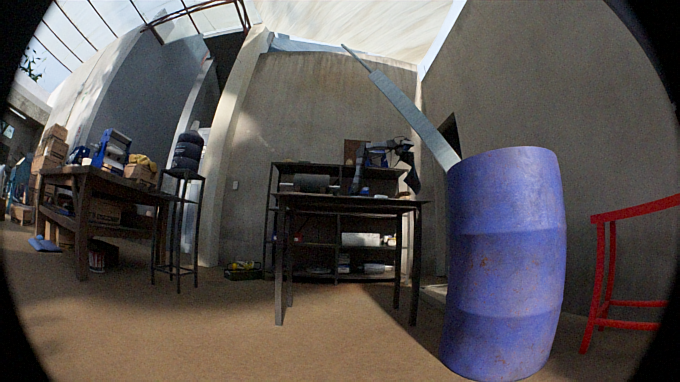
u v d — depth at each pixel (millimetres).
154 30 2634
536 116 1096
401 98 1204
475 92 1889
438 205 2910
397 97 1222
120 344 369
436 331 980
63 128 1452
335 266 2269
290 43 3700
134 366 310
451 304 707
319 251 2745
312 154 3009
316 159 2997
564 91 766
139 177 1405
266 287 1900
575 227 760
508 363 408
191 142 1479
